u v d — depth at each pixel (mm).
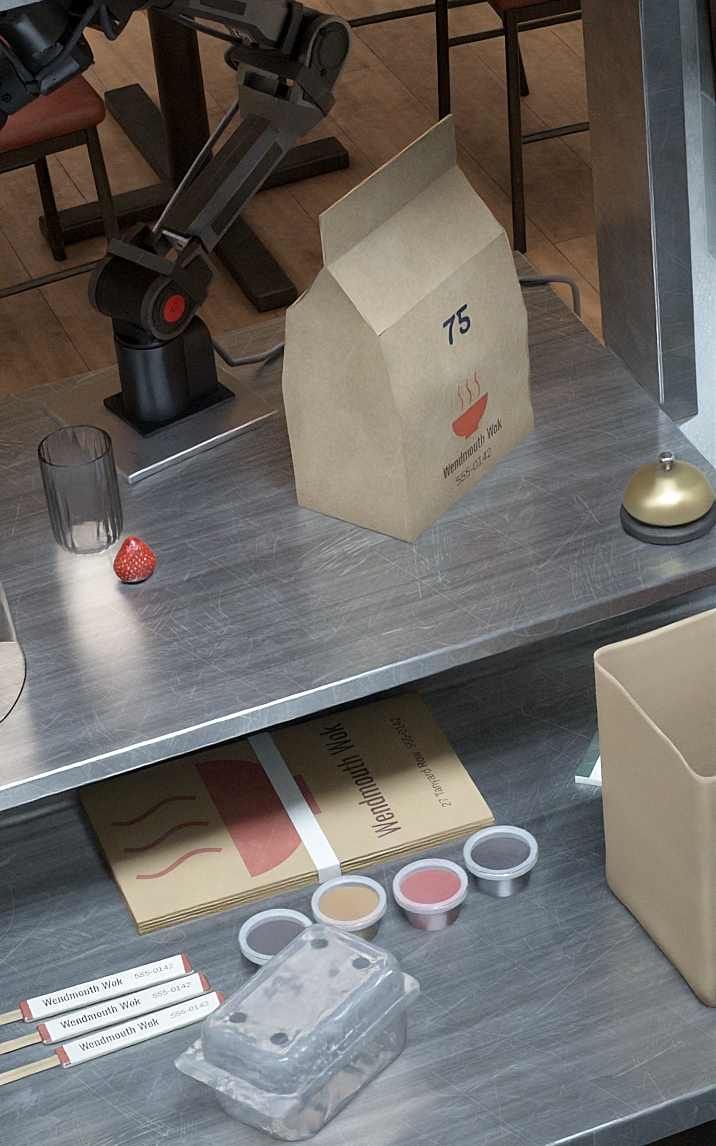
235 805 2894
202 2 2861
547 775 2911
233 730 2683
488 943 2739
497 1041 2643
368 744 2945
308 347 2794
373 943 2754
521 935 2743
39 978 2757
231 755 2951
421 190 2810
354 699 3000
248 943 2732
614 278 3005
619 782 2675
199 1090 2630
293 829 2860
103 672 2739
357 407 2802
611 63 2848
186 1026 2692
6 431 3056
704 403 3010
